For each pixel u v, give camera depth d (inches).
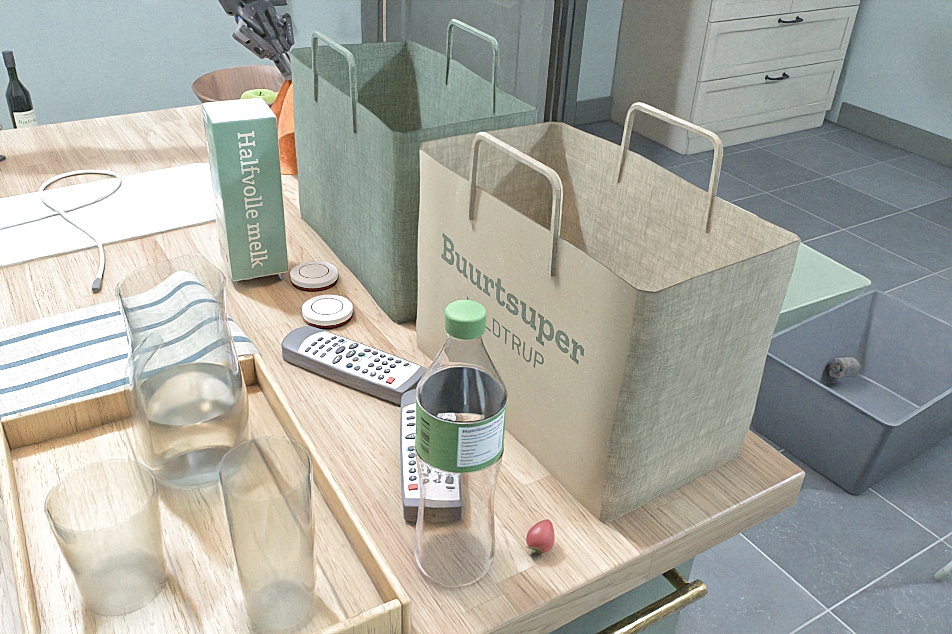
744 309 27.82
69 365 35.59
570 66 160.31
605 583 28.12
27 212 47.58
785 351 88.36
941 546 76.63
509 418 33.11
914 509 80.52
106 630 24.78
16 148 55.75
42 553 27.08
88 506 28.88
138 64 119.98
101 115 120.60
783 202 140.69
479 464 24.22
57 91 116.10
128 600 25.70
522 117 37.45
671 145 158.96
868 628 68.62
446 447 23.78
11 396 33.63
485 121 36.55
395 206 36.73
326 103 40.83
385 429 33.39
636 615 31.75
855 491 81.32
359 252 41.70
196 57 123.75
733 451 32.35
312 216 46.94
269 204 40.25
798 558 74.62
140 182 51.72
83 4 112.77
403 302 39.20
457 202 31.85
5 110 113.83
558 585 27.25
